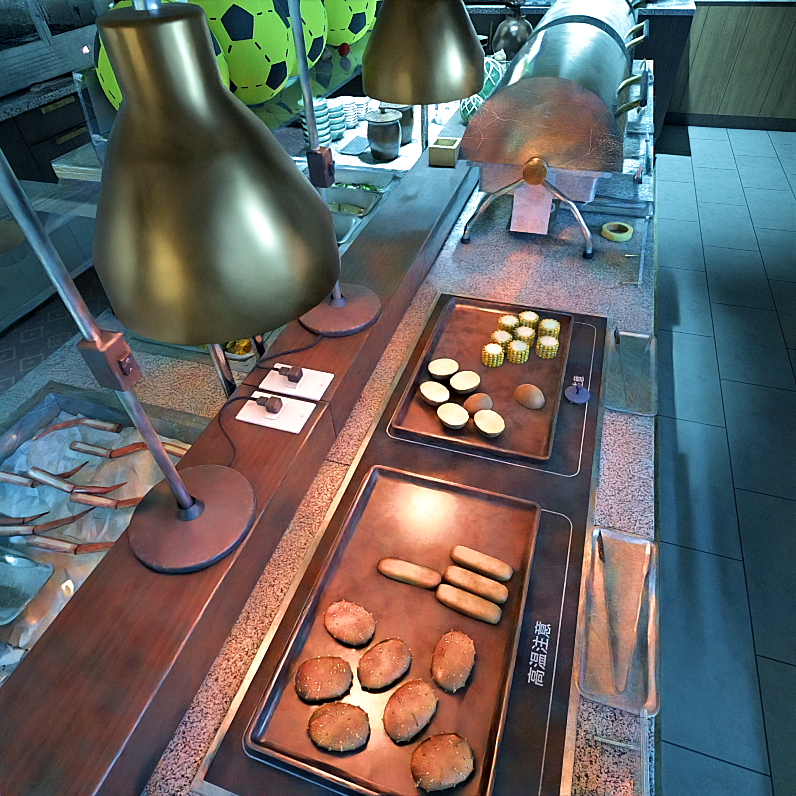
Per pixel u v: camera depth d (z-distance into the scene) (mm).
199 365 1173
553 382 1070
